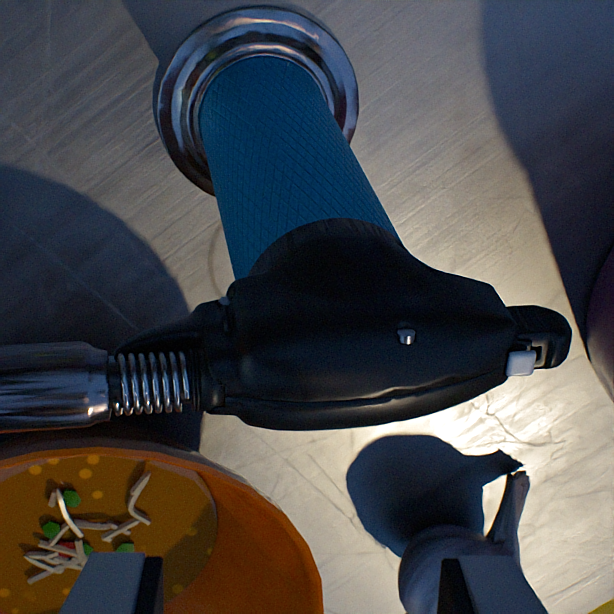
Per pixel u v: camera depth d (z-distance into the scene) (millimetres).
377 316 184
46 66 291
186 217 323
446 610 110
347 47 303
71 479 348
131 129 305
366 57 306
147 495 358
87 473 348
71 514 356
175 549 374
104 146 306
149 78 298
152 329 190
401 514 409
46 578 370
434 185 333
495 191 338
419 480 401
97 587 105
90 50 291
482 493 411
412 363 183
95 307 335
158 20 289
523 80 319
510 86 319
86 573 108
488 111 322
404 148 324
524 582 109
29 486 347
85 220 318
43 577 365
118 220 320
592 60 319
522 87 320
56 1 282
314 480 392
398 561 423
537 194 341
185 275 334
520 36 311
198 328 188
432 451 394
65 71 293
